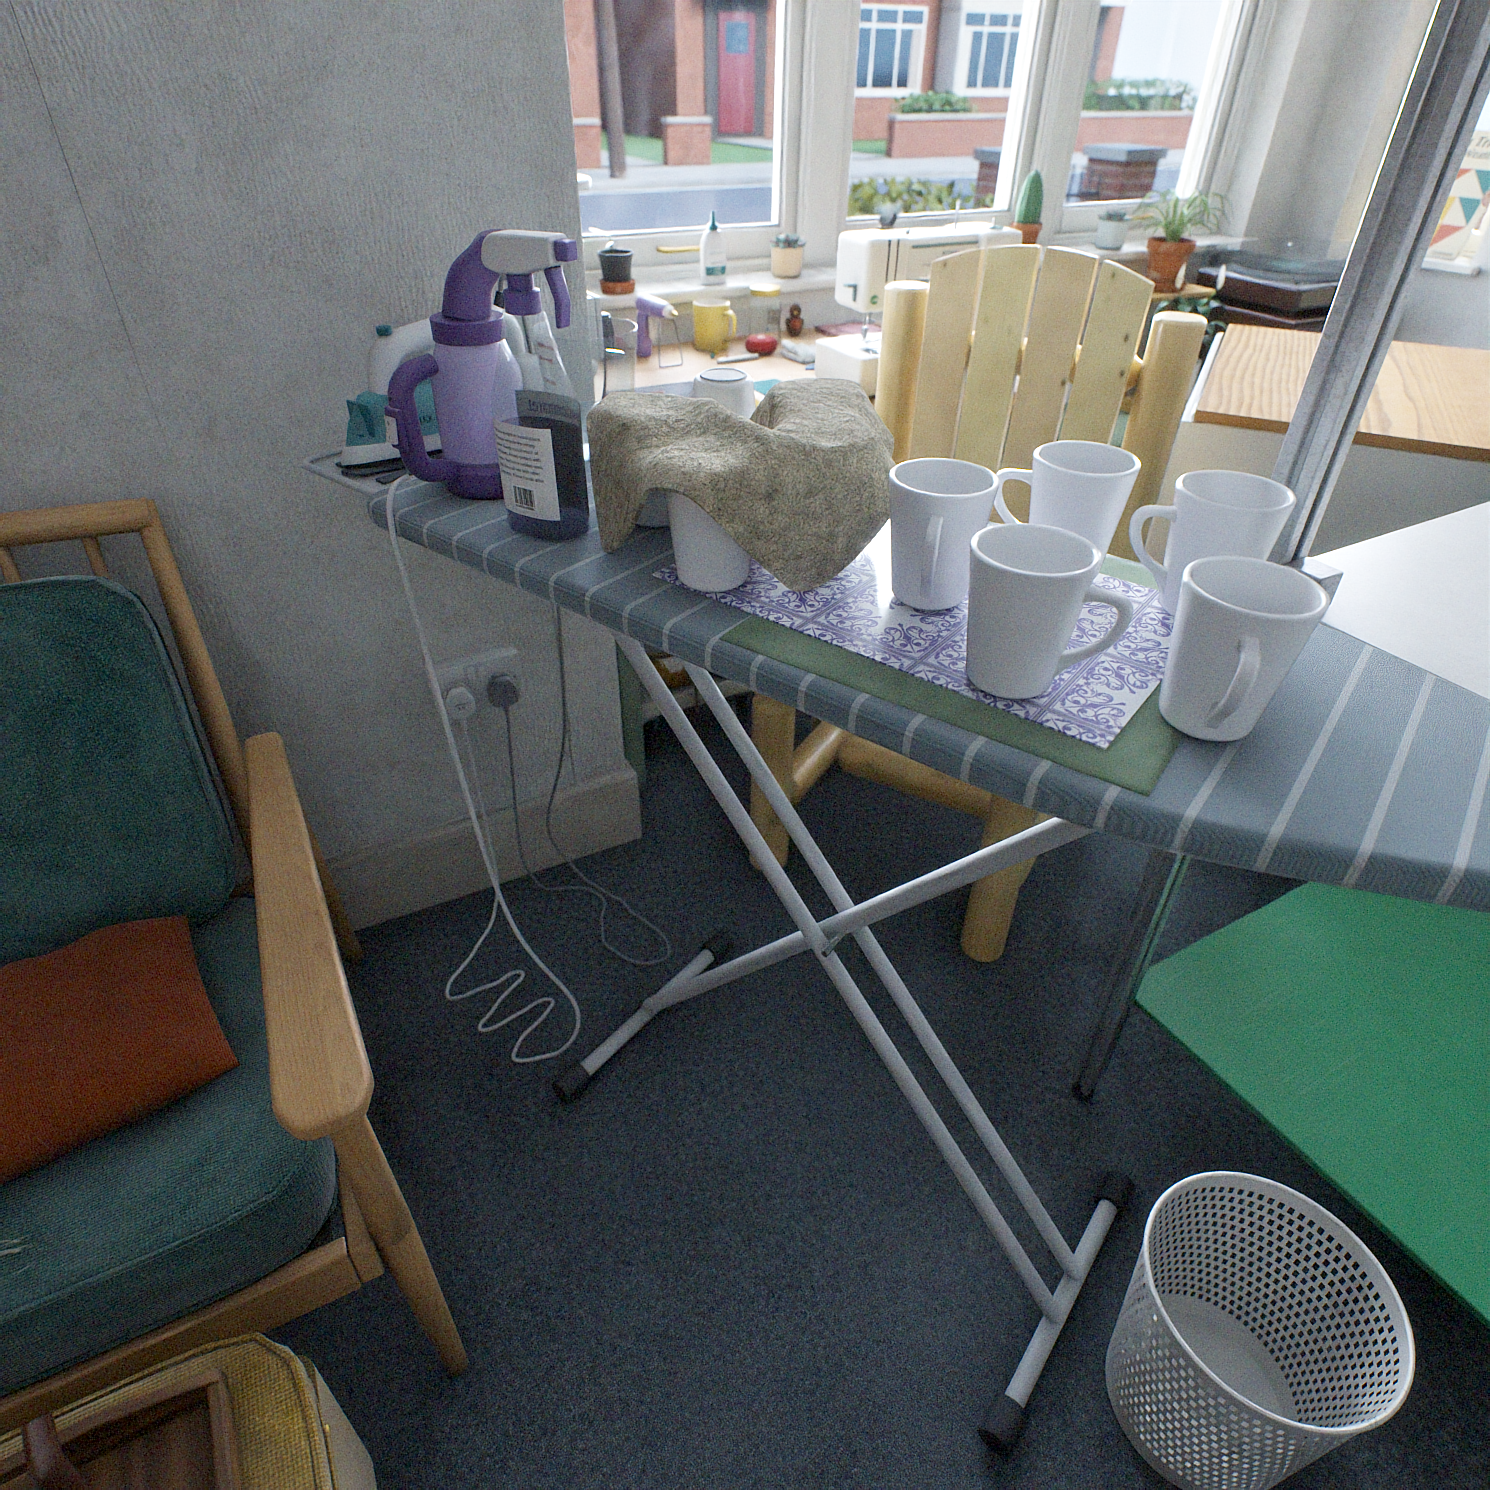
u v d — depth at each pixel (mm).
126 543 1214
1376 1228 1281
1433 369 1900
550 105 1176
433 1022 1535
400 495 991
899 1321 1179
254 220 1099
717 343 2113
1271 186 2840
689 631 765
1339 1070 1217
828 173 2294
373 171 1128
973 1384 1124
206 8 987
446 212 1185
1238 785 609
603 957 1650
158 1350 874
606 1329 1168
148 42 980
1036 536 672
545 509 878
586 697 1680
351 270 1171
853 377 1823
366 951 1655
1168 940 1697
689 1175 1330
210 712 1220
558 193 1233
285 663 1394
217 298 1122
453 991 1586
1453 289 2610
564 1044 1504
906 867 1843
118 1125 926
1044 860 1864
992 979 1620
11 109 959
